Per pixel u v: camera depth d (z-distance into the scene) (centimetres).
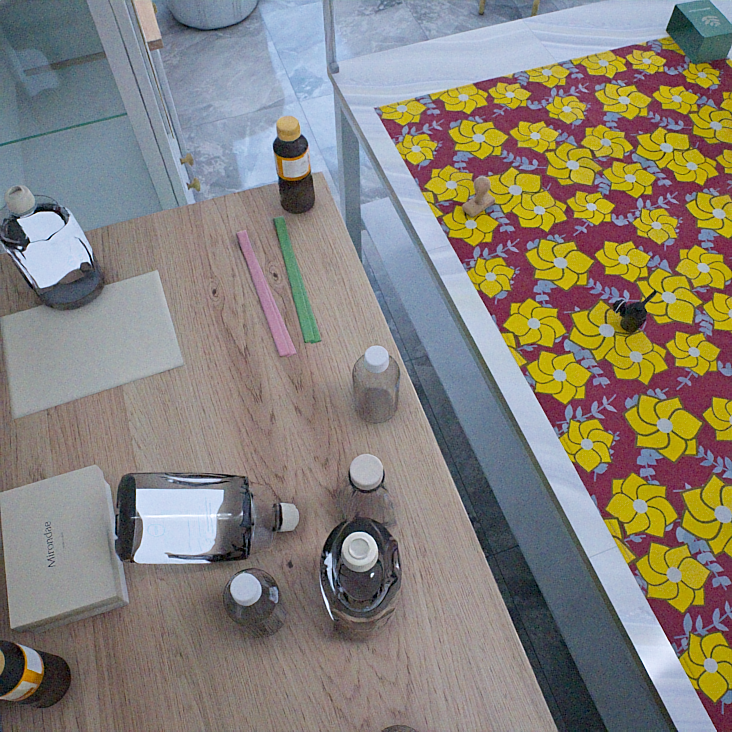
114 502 89.9
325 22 148.1
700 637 95.5
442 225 133.8
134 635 81.5
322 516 88.7
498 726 76.2
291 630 81.7
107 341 102.4
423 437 94.0
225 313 104.6
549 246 130.9
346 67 158.4
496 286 126.4
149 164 122.5
